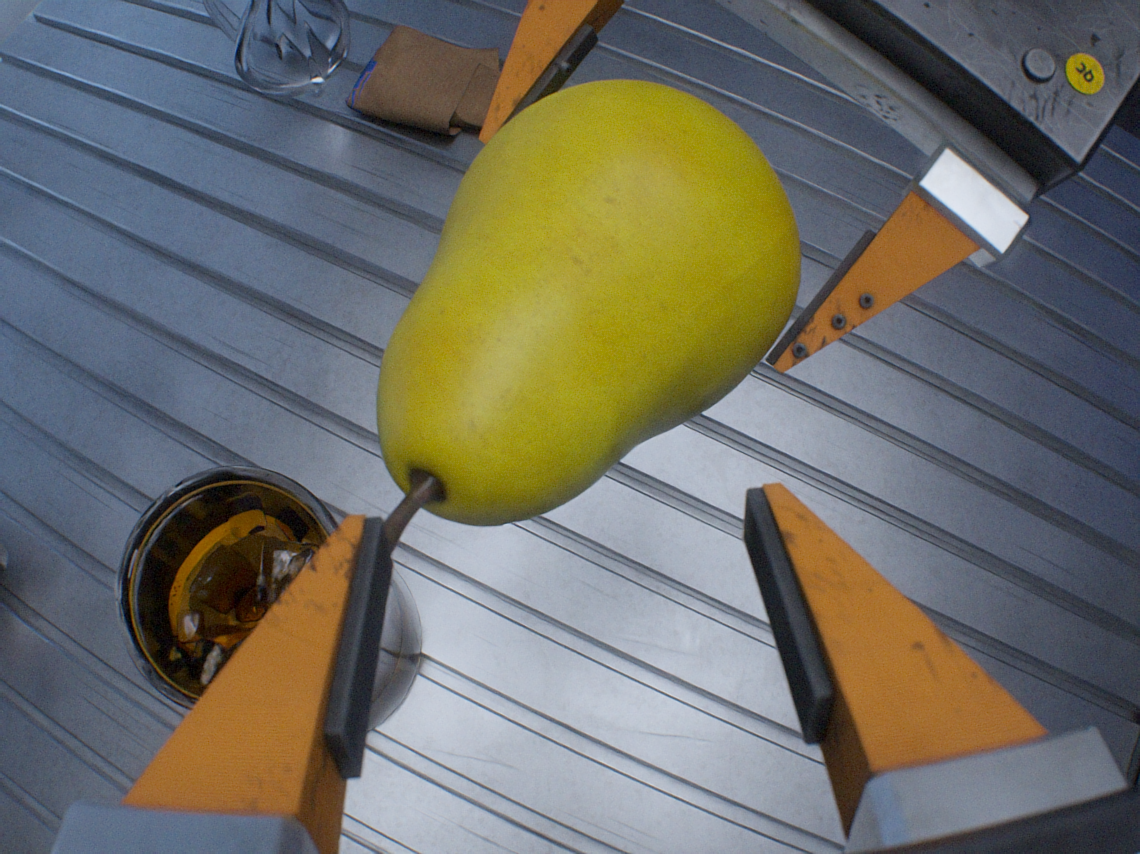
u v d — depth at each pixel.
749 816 0.414
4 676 0.399
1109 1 0.123
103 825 0.060
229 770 0.068
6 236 0.492
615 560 0.457
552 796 0.402
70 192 0.506
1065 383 0.505
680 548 0.448
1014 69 0.128
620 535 0.449
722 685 0.425
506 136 0.145
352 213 0.508
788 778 0.410
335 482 0.450
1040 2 0.125
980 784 0.060
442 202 0.513
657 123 0.137
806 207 0.528
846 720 0.072
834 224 0.525
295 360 0.472
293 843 0.061
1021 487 0.471
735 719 0.431
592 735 0.413
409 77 0.517
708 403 0.153
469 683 0.430
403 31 0.526
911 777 0.062
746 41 0.577
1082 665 0.436
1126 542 0.463
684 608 0.438
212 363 0.482
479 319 0.118
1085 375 0.501
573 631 0.432
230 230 0.500
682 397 0.141
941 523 0.461
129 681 0.416
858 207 0.532
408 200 0.513
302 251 0.497
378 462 0.455
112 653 0.409
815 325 0.159
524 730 0.412
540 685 0.420
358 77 0.546
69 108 0.531
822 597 0.084
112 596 0.420
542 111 0.144
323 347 0.476
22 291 0.479
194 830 0.060
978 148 0.146
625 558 0.446
